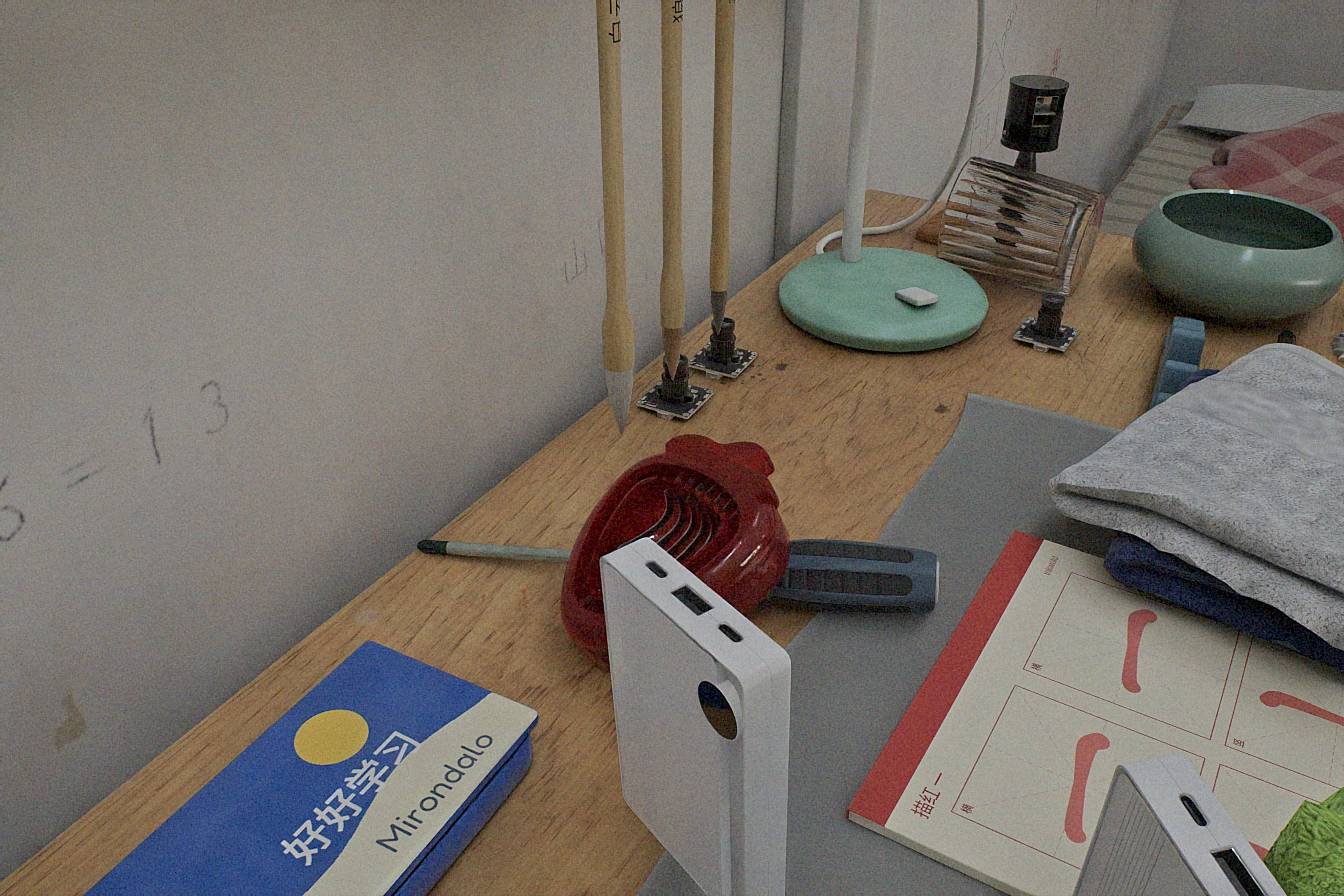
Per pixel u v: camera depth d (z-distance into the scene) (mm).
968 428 580
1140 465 471
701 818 324
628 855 358
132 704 405
